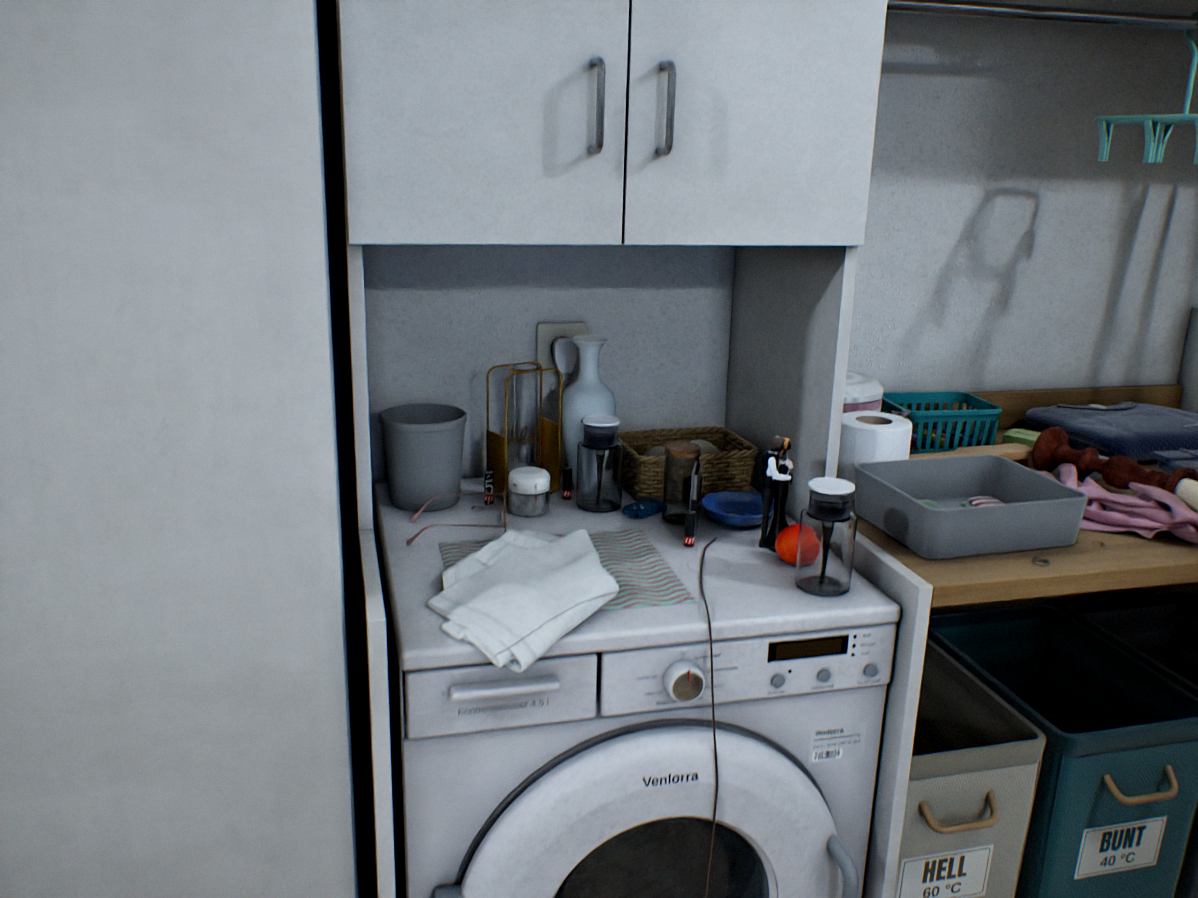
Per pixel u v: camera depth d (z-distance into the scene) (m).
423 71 1.141
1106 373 1.971
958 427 1.709
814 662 1.241
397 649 1.132
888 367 1.847
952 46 1.708
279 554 1.050
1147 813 1.578
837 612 1.227
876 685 1.285
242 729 1.093
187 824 1.107
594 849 1.190
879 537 1.368
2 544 0.979
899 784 1.291
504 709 1.150
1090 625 1.856
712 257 1.705
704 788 1.201
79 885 1.095
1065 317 1.912
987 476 1.513
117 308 0.947
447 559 1.342
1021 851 1.536
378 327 1.599
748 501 1.548
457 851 1.197
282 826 1.136
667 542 1.423
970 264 1.831
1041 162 1.810
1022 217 1.831
